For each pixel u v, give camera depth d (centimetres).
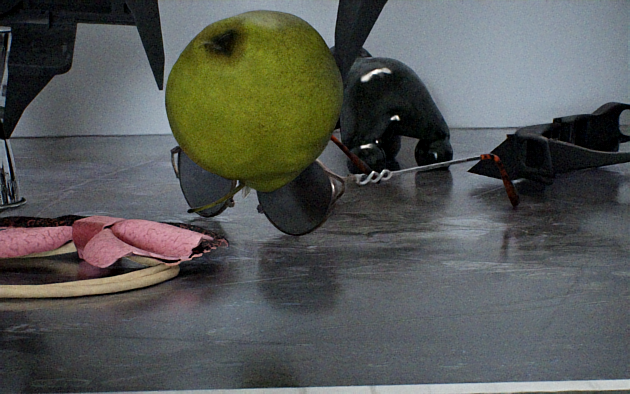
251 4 120.2
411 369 61.6
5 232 79.2
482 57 121.3
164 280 75.8
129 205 94.4
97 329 67.9
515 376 60.5
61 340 66.3
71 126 121.0
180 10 120.1
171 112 70.8
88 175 104.5
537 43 121.3
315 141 71.0
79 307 71.5
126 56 120.4
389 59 104.6
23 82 88.1
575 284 74.3
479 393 47.1
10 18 87.0
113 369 62.2
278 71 69.0
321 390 47.5
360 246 82.8
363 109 102.6
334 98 70.9
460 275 76.3
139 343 65.7
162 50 70.6
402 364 62.3
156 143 117.2
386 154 108.5
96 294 73.7
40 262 80.3
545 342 65.0
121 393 47.5
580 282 74.6
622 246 81.9
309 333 66.8
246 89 68.9
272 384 60.0
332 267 78.3
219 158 70.5
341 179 83.0
